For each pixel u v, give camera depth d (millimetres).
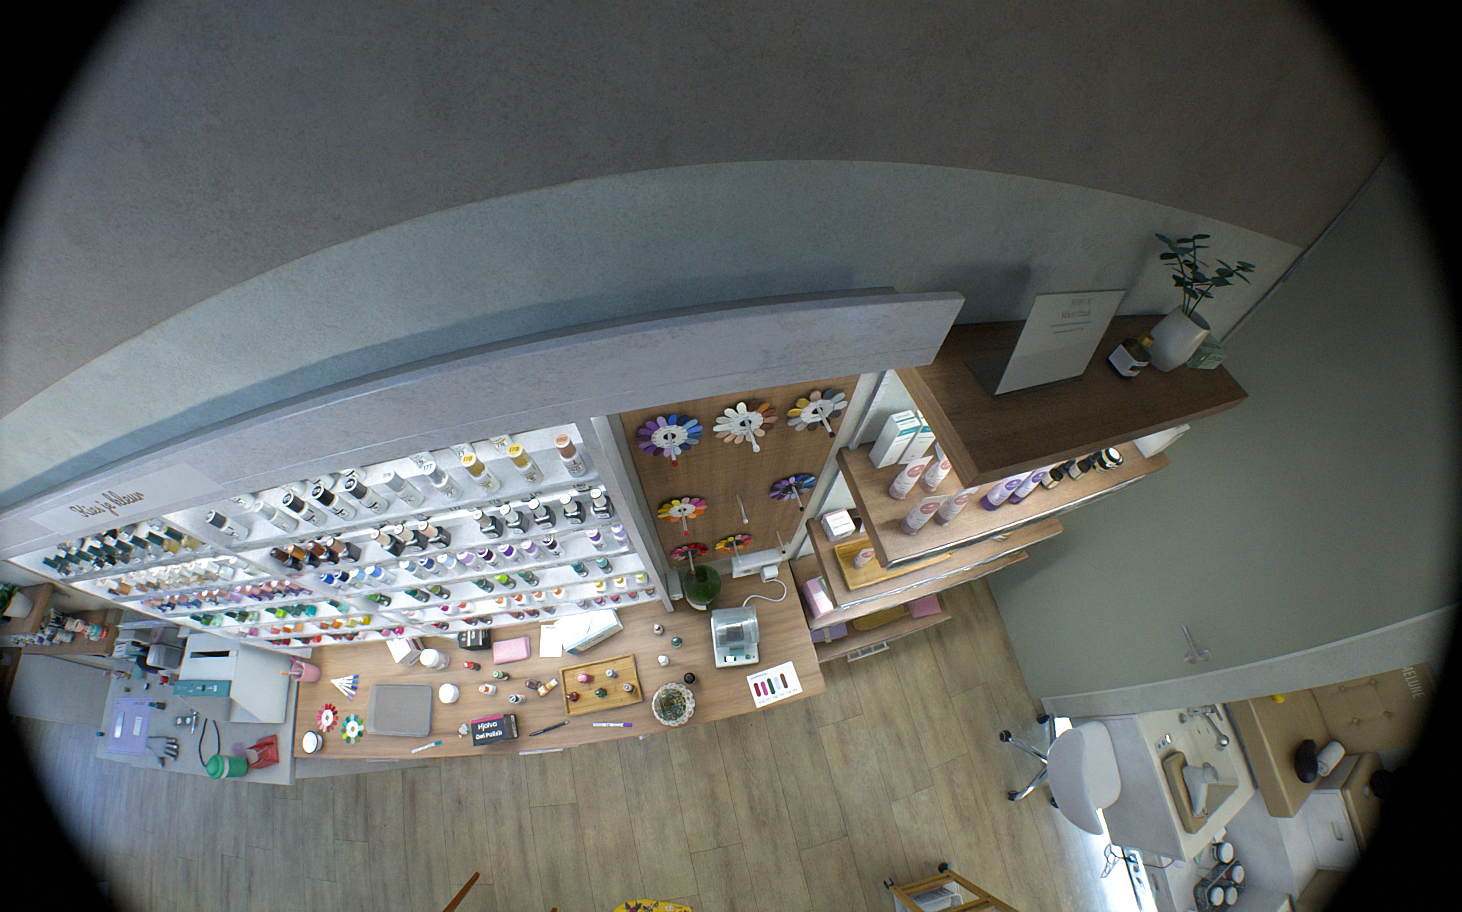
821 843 1521
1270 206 421
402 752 999
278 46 153
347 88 198
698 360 384
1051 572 1697
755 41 251
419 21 183
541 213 341
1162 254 467
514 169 297
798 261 452
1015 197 410
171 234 208
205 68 137
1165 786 1047
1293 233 483
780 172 357
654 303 461
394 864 1342
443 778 1616
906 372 553
